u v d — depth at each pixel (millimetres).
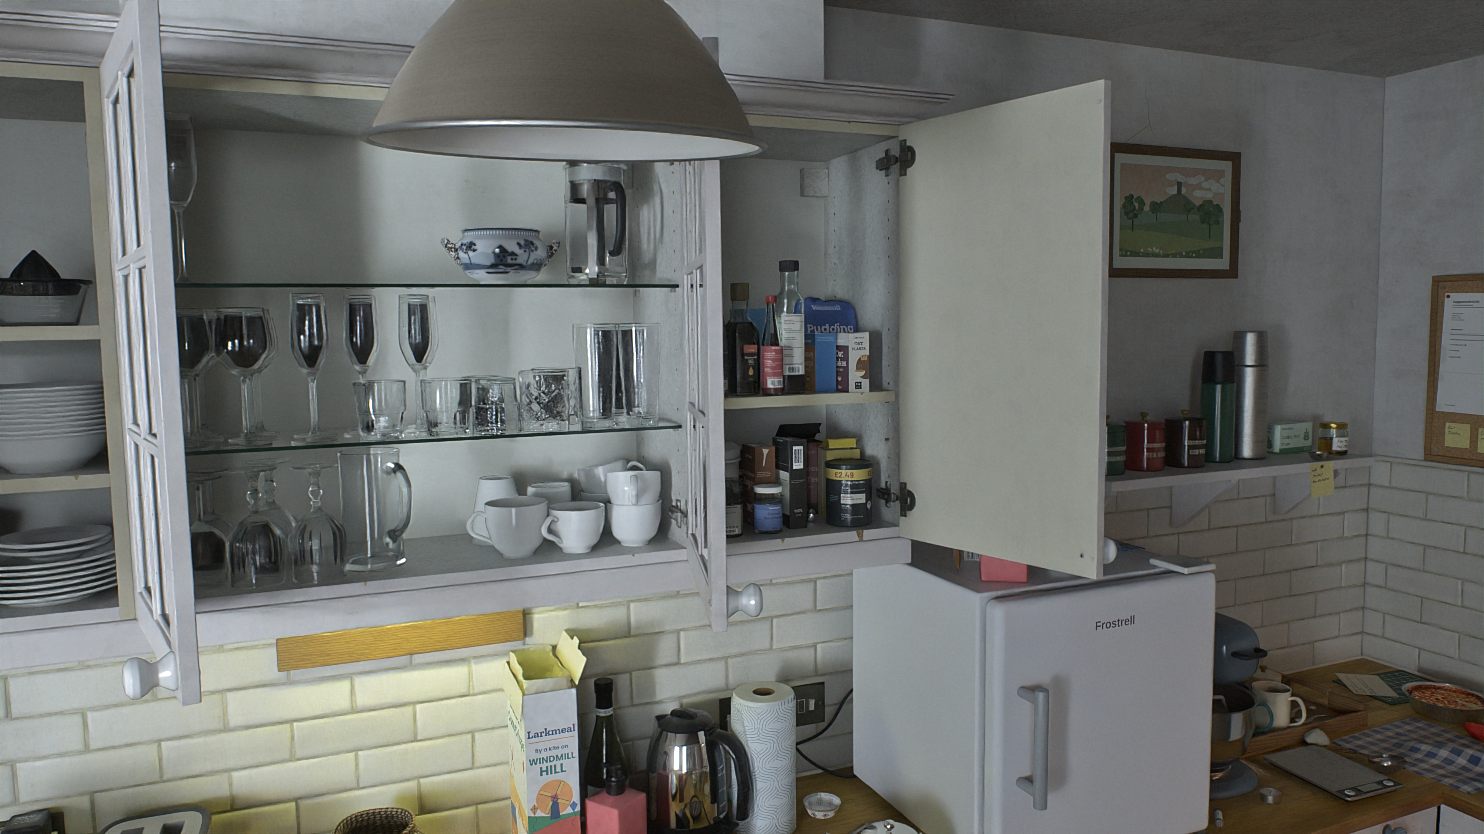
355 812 1725
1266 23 2111
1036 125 1477
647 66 827
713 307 1188
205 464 1590
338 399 1660
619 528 1619
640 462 1846
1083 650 1617
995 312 1560
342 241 1644
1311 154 2516
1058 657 1598
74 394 1305
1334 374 2607
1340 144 2554
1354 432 2654
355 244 1652
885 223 1764
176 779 1616
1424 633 2561
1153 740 1693
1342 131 2553
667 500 1702
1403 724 2258
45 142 1474
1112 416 2325
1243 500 2502
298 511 1649
